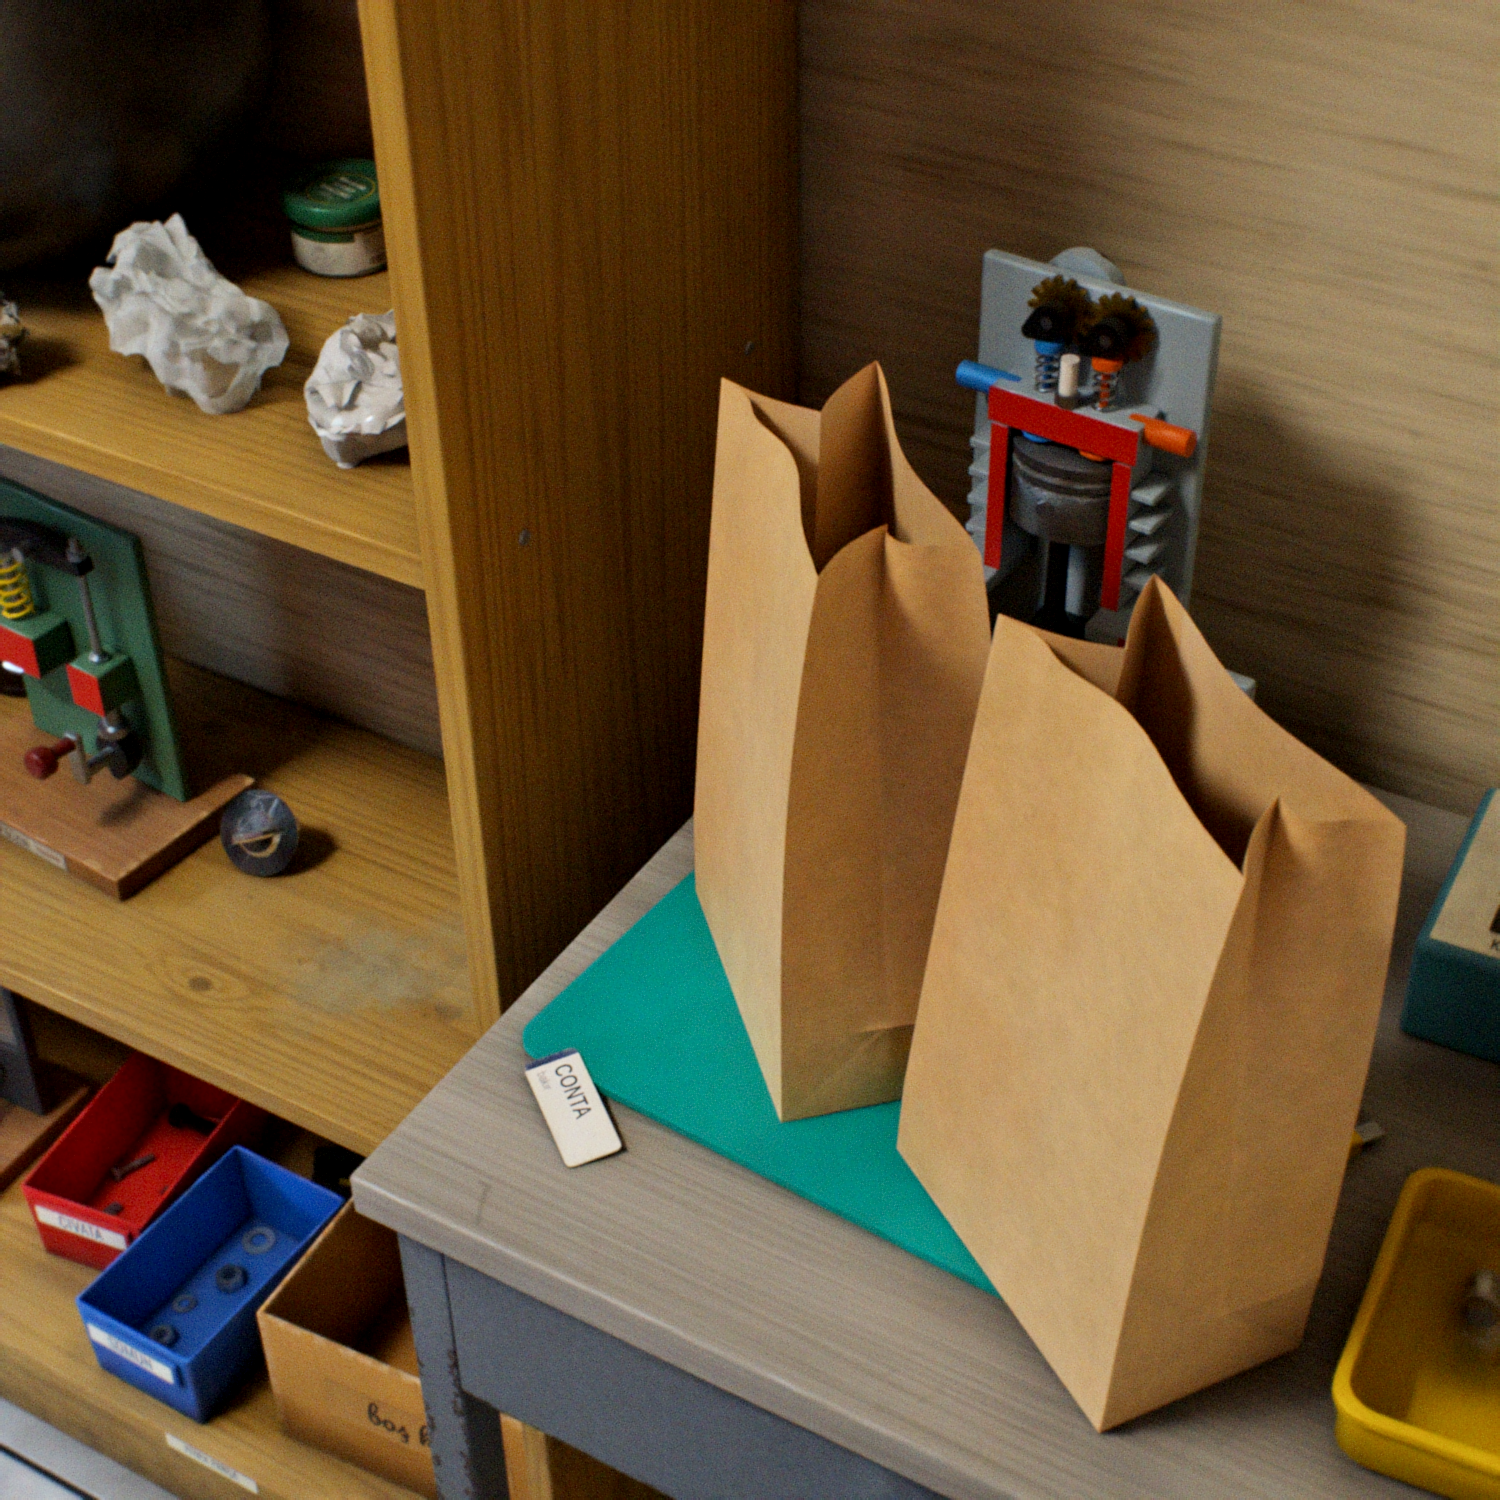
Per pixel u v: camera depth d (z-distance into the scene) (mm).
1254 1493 892
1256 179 1096
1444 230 1063
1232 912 752
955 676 919
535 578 1119
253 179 1368
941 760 943
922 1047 964
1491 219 1050
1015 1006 892
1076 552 1131
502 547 1086
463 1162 1023
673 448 1194
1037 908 866
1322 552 1185
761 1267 977
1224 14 1062
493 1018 1226
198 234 1317
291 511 1101
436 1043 1415
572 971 1112
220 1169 1811
